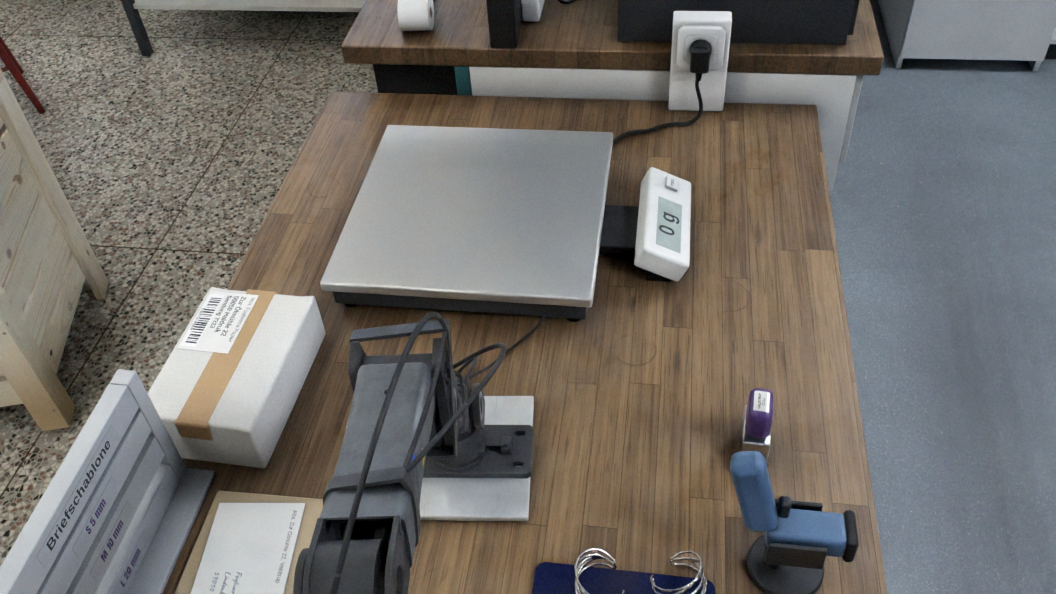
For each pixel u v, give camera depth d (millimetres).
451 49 1751
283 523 1129
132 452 1073
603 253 1434
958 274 2547
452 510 1126
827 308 1338
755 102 1728
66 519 957
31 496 2224
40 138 3351
